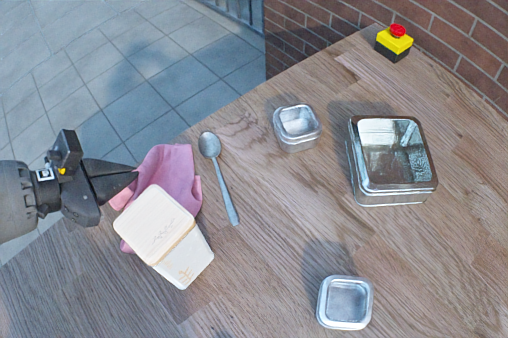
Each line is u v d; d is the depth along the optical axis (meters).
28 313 0.457
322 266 0.507
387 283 0.485
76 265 0.511
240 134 0.642
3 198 0.297
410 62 0.748
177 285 0.469
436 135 0.631
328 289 0.444
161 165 0.602
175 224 0.387
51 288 0.486
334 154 0.612
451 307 0.453
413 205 0.553
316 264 0.509
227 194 0.567
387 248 0.516
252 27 1.746
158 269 0.387
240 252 0.523
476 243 0.506
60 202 0.378
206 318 0.469
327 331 0.453
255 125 0.652
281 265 0.510
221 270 0.509
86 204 0.389
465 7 0.608
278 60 1.419
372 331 0.447
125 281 0.498
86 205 0.388
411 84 0.707
